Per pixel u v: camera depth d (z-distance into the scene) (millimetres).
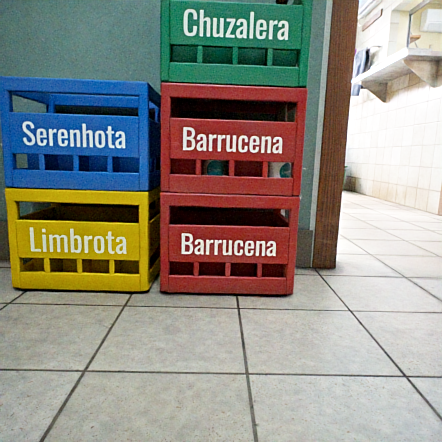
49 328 705
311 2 779
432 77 2437
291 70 802
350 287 985
